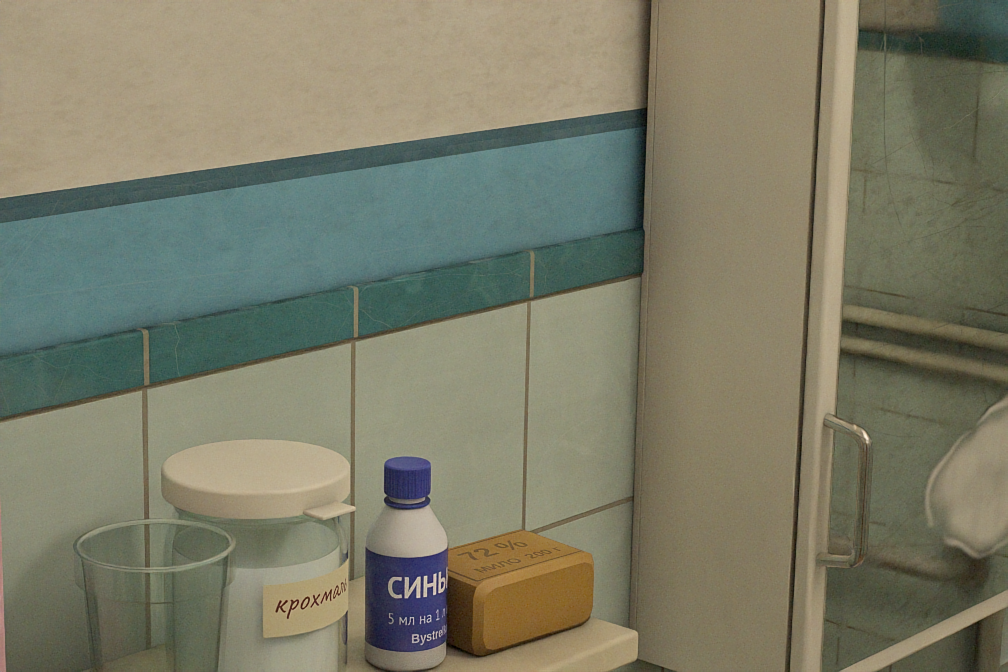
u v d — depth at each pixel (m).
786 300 1.388
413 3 1.269
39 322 1.109
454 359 1.337
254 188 1.201
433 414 1.331
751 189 1.392
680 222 1.432
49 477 1.122
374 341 1.282
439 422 1.336
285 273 1.229
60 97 1.095
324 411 1.261
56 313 1.116
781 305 1.392
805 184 1.366
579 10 1.379
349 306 1.259
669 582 1.486
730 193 1.403
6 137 1.075
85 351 1.123
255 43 1.185
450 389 1.339
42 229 1.101
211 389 1.194
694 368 1.444
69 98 1.100
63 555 1.137
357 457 1.288
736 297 1.413
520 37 1.342
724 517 1.447
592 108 1.404
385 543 1.148
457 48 1.302
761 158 1.384
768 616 1.437
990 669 1.878
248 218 1.202
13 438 1.101
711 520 1.455
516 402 1.387
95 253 1.128
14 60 1.071
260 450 1.119
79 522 1.142
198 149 1.167
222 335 1.191
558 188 1.392
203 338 1.181
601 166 1.420
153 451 1.171
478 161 1.332
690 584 1.474
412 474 1.145
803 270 1.377
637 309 1.464
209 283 1.189
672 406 1.461
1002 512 1.583
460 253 1.334
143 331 1.150
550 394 1.411
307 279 1.242
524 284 1.371
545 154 1.377
